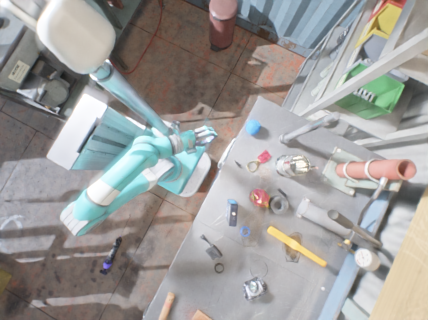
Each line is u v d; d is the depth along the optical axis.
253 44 1.779
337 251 0.756
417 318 0.469
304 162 0.696
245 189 0.783
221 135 1.715
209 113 1.732
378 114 0.764
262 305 0.745
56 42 0.210
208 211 0.778
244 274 0.755
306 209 0.697
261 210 0.774
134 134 0.730
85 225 0.447
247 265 0.758
